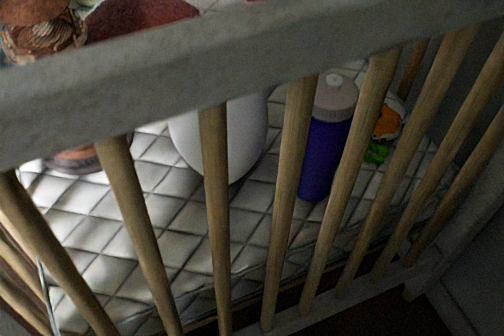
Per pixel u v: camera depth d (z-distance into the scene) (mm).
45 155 304
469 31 400
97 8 807
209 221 481
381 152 814
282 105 880
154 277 507
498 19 738
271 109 874
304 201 767
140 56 280
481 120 840
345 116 601
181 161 806
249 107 693
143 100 302
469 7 368
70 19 635
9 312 1149
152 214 749
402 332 1142
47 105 274
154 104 309
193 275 695
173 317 617
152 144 825
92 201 760
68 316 658
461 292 1067
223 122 359
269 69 328
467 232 865
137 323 688
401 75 1005
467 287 1040
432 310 1173
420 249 869
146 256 465
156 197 766
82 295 472
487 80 491
